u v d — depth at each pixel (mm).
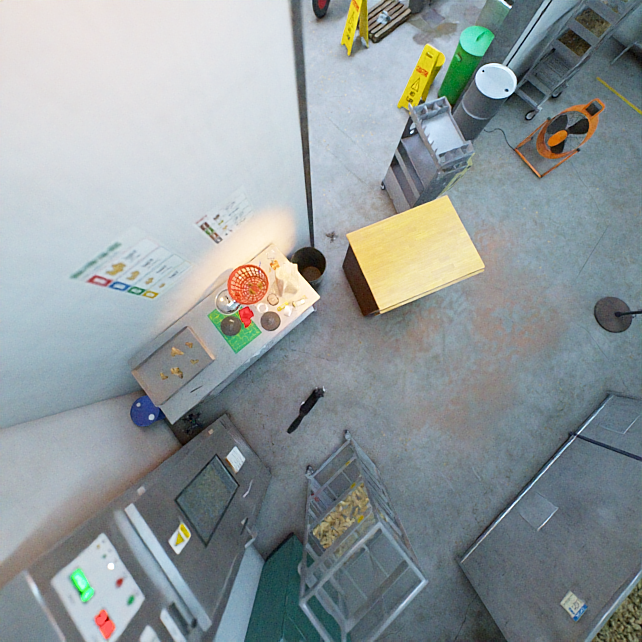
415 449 2496
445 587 2303
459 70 2754
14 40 488
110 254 1025
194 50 694
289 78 965
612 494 1914
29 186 677
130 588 954
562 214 2903
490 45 2360
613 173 2988
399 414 2550
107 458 1819
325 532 1661
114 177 808
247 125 999
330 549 1374
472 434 2517
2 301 870
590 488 2039
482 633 2245
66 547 890
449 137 1965
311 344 2667
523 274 2787
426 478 2453
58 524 1361
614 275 2783
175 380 1787
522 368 2621
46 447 1562
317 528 1662
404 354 2648
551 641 1563
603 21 2331
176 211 1089
